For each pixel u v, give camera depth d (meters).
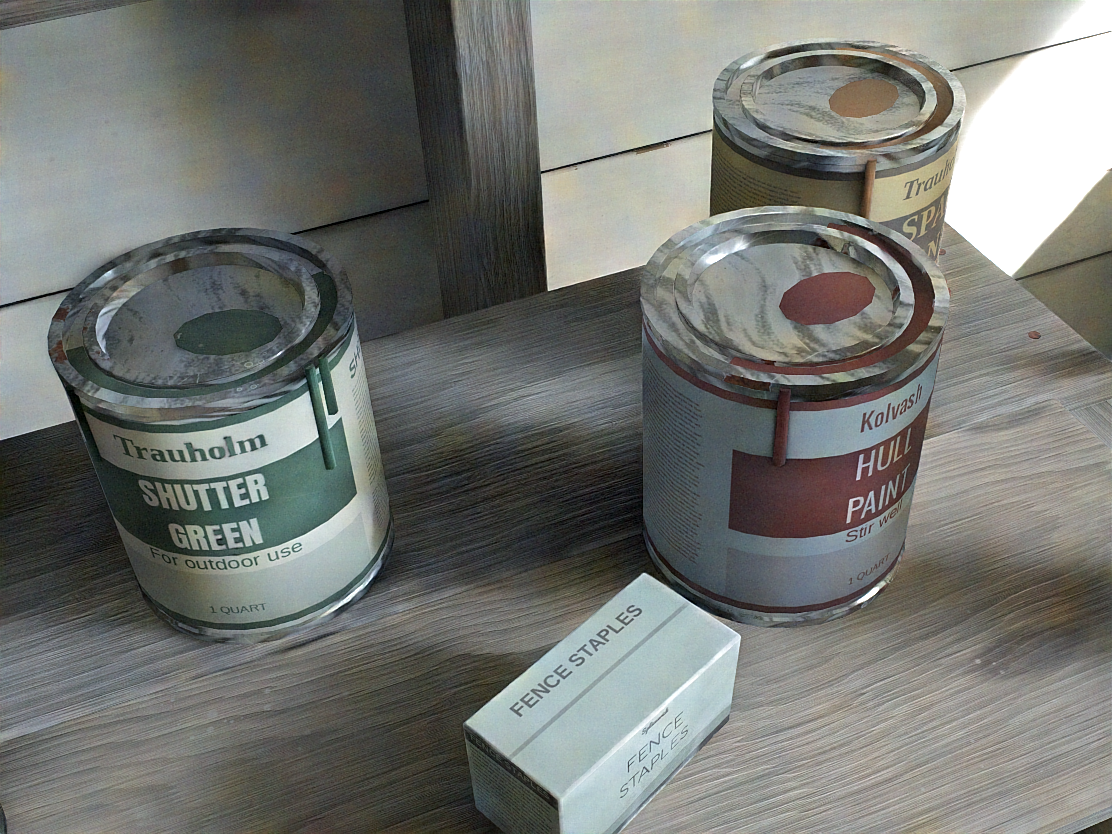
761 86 0.601
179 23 0.630
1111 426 0.624
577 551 0.556
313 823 0.463
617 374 0.639
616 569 0.545
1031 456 0.584
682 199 0.813
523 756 0.420
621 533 0.561
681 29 0.735
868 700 0.490
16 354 0.707
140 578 0.529
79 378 0.456
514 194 0.653
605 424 0.612
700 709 0.455
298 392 0.460
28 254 0.672
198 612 0.516
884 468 0.474
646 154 0.782
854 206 0.559
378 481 0.534
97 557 0.564
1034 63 0.853
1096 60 0.872
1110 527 0.550
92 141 0.649
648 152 0.781
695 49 0.747
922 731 0.479
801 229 0.504
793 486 0.467
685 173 0.801
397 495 0.584
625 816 0.449
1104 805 0.469
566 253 0.805
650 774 0.448
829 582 0.503
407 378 0.645
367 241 0.746
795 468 0.461
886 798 0.459
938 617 0.518
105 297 0.492
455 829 0.458
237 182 0.691
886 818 0.453
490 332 0.669
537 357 0.652
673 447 0.486
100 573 0.557
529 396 0.630
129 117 0.649
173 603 0.519
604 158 0.775
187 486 0.468
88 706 0.506
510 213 0.659
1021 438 0.593
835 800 0.460
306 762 0.482
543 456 0.598
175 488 0.469
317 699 0.503
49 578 0.556
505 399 0.629
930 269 0.480
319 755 0.484
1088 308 1.030
